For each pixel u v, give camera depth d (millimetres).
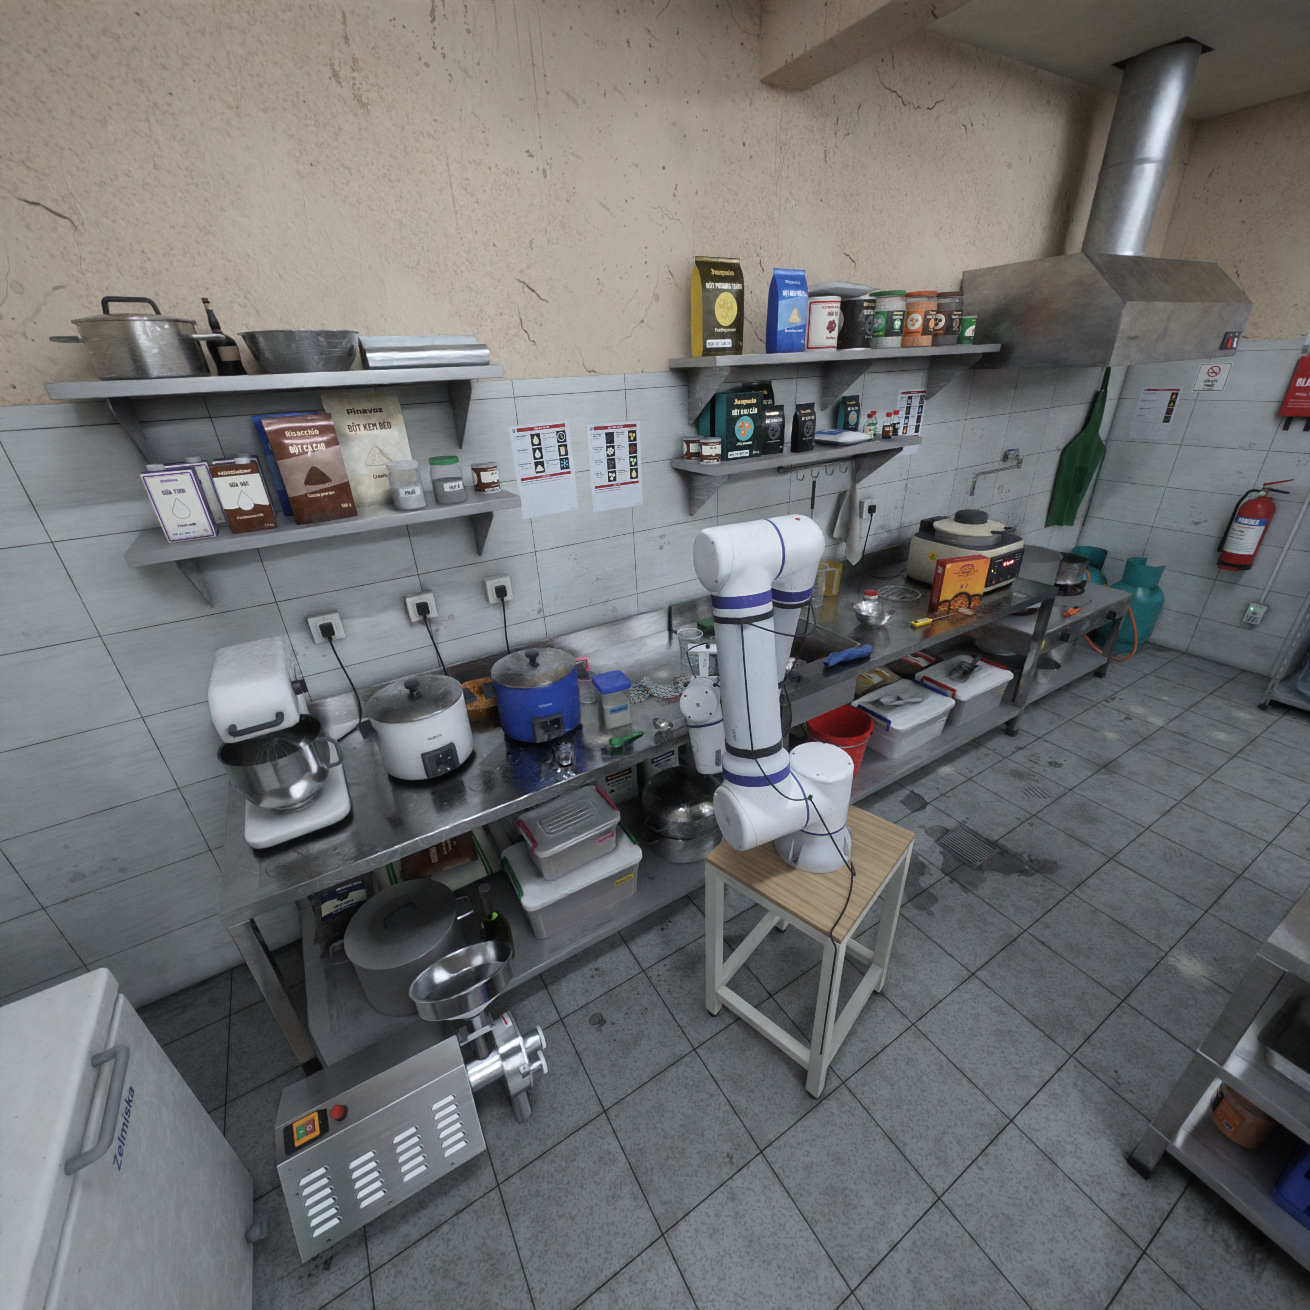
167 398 1432
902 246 2428
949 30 2137
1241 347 3241
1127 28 2184
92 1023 1005
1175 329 2452
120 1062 961
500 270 1704
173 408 1444
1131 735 3044
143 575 1531
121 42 1206
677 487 2281
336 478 1480
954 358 2656
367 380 1400
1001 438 3262
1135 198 2534
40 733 1539
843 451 2295
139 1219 972
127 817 1714
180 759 1730
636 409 2075
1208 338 2631
